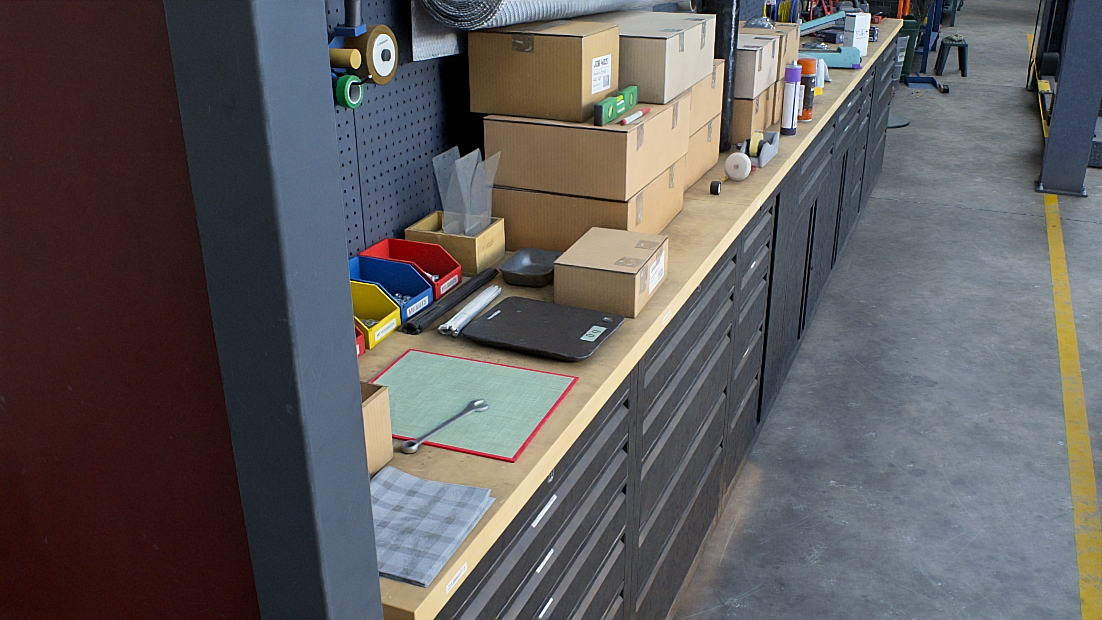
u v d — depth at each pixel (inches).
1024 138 272.28
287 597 20.82
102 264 20.65
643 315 71.00
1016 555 102.99
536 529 56.54
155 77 18.13
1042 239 194.67
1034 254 186.80
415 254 77.62
